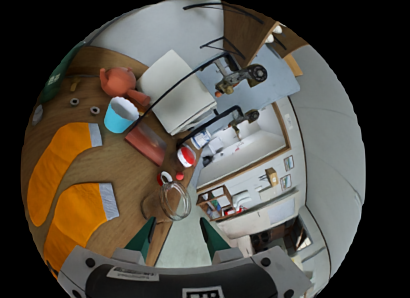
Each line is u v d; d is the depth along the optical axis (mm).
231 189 1986
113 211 127
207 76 525
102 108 164
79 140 108
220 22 131
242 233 2352
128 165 187
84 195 97
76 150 101
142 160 225
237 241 3112
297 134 1213
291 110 1075
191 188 2100
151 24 87
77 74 82
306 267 714
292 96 906
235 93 546
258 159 1705
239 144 3274
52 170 59
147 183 212
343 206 376
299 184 1590
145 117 301
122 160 179
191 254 1260
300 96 742
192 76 256
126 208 149
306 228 1347
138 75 296
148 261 131
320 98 405
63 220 57
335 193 607
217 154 3836
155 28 115
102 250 87
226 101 585
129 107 194
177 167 315
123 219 136
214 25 156
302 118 969
